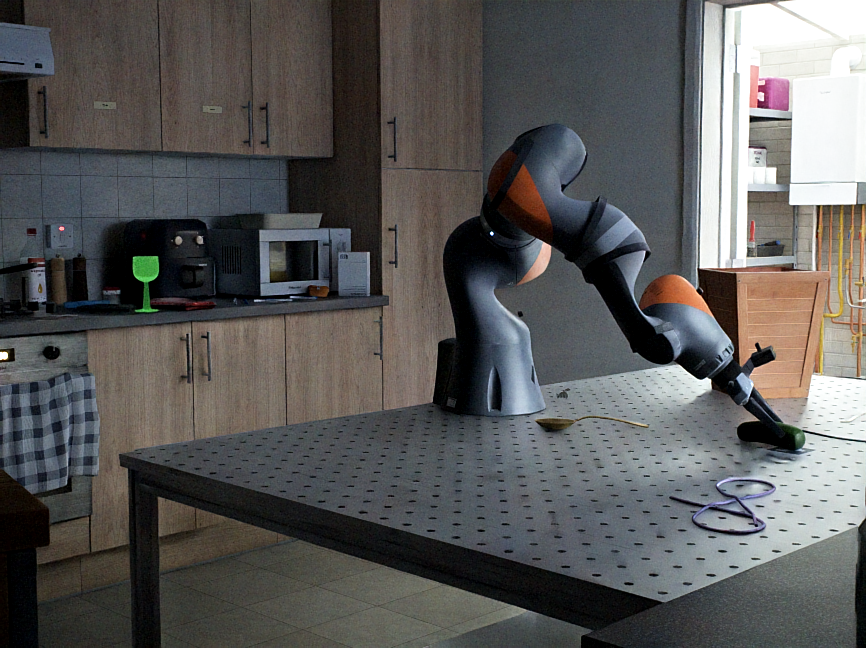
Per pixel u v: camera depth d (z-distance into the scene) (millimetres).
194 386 4207
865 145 6926
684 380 3288
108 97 4218
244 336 4344
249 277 4609
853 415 2731
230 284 4696
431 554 1733
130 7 4257
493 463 2231
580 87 4806
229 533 4431
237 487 2064
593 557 1630
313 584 4114
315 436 2503
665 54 4525
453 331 5103
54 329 3783
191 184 4830
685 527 1782
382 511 1882
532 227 2369
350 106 4858
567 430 2558
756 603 1052
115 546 4028
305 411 4563
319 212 5034
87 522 3950
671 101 4520
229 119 4576
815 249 7327
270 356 4431
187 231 4418
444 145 4998
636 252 2344
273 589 4063
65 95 4105
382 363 4832
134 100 4289
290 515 1981
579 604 1555
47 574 3934
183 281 4416
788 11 6725
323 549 4534
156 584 2357
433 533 1753
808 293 2942
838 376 7346
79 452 3828
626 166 4679
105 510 3993
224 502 2131
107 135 4223
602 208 2361
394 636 3612
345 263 4727
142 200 4679
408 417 2725
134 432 4052
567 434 2521
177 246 4388
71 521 3910
